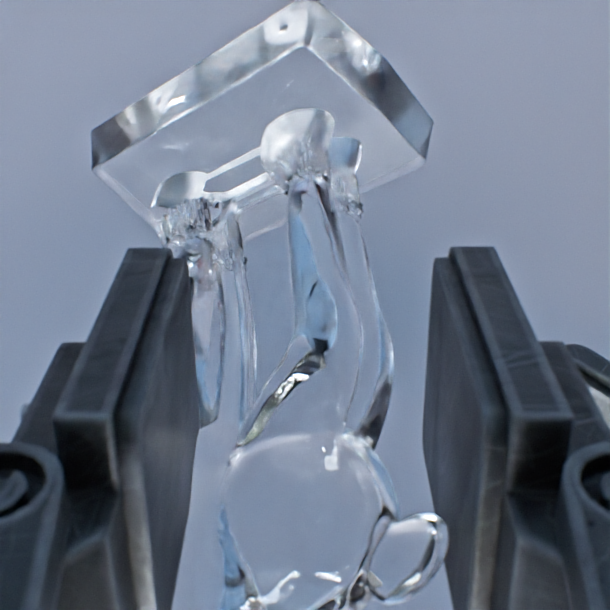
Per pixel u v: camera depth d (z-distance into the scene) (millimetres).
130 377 86
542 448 79
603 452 77
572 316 236
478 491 83
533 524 77
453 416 97
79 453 79
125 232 233
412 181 239
